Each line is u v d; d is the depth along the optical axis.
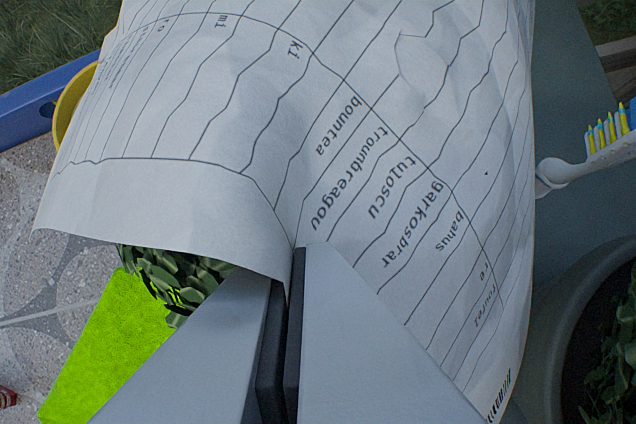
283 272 0.057
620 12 1.342
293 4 0.081
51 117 0.362
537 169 0.191
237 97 0.072
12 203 0.379
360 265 0.082
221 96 0.072
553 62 0.296
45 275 0.366
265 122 0.072
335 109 0.080
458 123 0.084
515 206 0.098
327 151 0.081
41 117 0.353
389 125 0.082
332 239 0.082
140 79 0.082
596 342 0.179
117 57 0.100
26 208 0.375
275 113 0.074
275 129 0.072
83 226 0.076
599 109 0.286
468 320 0.092
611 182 0.281
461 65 0.086
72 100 0.298
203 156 0.065
